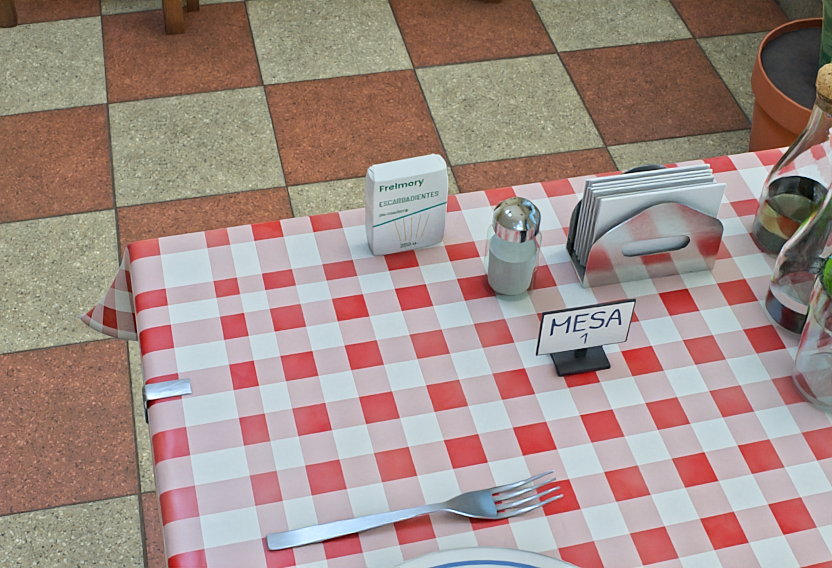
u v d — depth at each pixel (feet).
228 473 2.675
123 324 3.395
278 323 2.985
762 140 6.690
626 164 7.260
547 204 3.313
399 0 8.402
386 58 7.928
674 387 2.881
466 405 2.826
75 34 8.025
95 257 6.593
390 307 3.033
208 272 3.098
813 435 2.794
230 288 3.061
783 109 6.345
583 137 7.427
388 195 3.012
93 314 3.490
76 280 6.470
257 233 3.201
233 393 2.830
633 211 2.963
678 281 3.125
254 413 2.791
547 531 2.596
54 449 5.708
